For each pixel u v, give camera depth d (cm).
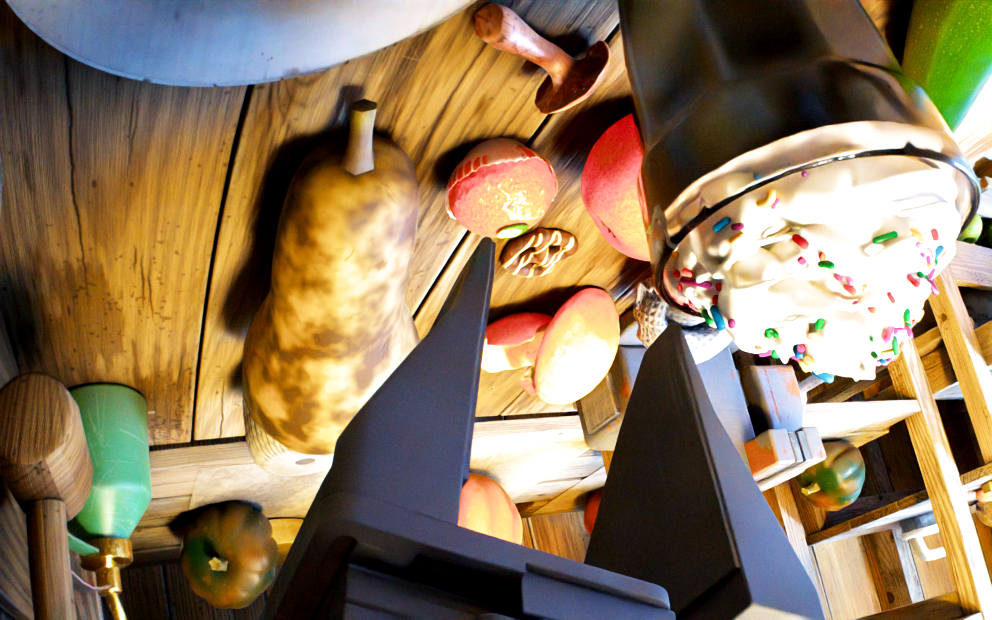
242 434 59.2
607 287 54.1
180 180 29.2
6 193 23.9
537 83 32.0
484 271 16.2
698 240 19.6
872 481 166.6
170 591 93.1
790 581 16.3
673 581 17.0
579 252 48.3
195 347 43.7
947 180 19.2
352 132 28.4
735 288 19.1
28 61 18.4
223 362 47.0
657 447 18.7
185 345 43.0
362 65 27.3
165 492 64.0
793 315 19.5
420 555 11.6
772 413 67.4
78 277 32.0
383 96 29.6
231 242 35.4
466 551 11.8
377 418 12.1
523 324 51.3
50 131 22.3
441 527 11.7
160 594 92.2
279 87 26.6
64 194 26.1
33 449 25.5
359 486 11.2
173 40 20.1
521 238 44.2
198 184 30.1
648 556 17.9
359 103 27.7
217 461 61.8
